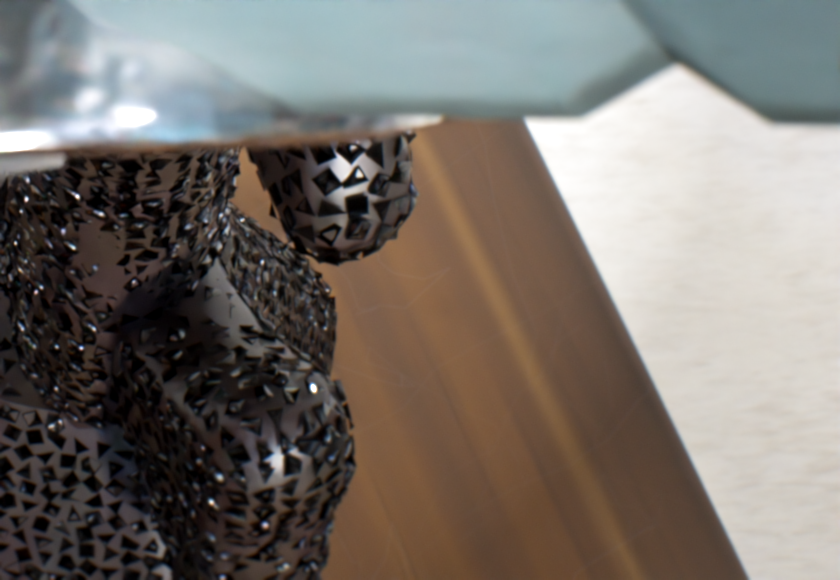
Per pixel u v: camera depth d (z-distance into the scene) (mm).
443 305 270
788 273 391
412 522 251
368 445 257
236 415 182
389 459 256
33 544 222
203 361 192
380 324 268
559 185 365
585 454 257
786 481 460
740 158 361
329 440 182
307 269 264
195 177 180
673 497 254
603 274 389
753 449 447
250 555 193
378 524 251
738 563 250
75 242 189
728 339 410
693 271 389
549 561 249
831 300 400
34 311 204
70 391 210
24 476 219
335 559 248
